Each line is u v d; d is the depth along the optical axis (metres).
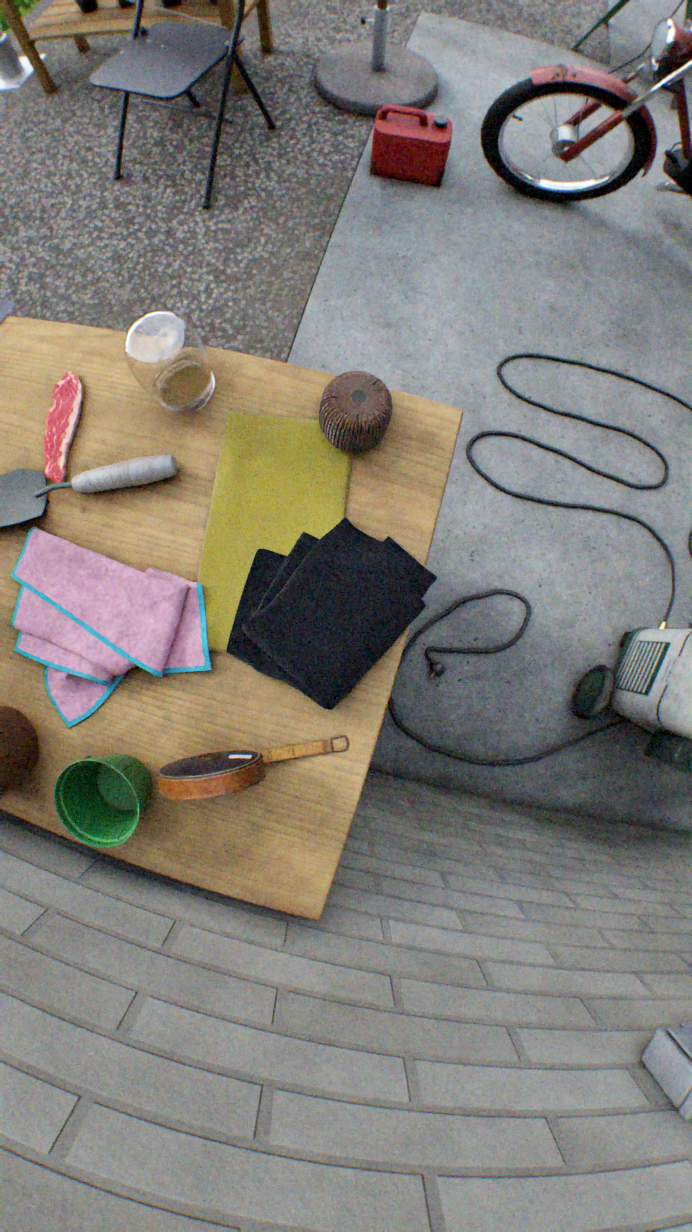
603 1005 0.481
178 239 1.565
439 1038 0.407
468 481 1.491
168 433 0.612
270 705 0.588
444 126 1.335
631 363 1.509
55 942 0.407
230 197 1.574
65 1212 0.156
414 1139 0.275
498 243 1.545
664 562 1.464
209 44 1.140
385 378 1.516
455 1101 0.321
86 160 1.606
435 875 0.816
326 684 0.549
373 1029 0.408
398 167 1.504
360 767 0.582
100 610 0.585
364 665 0.562
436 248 1.546
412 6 1.655
